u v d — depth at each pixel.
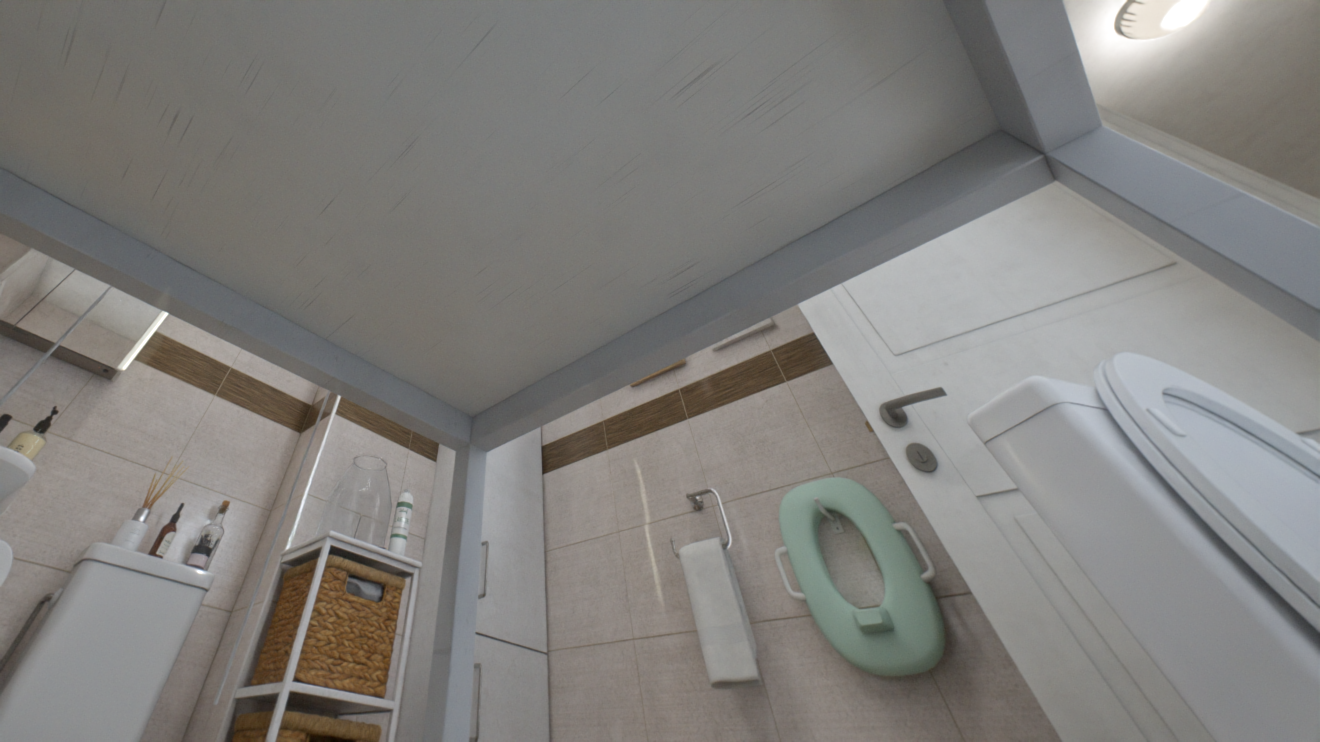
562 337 0.700
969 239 1.124
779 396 1.417
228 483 1.537
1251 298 0.318
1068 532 0.553
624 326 0.677
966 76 0.432
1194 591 0.459
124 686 1.064
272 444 1.698
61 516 1.230
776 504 1.264
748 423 1.437
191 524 1.412
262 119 0.497
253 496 1.568
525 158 0.511
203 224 0.595
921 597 0.949
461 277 0.631
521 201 0.547
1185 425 0.569
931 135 0.470
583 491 1.721
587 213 0.553
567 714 1.340
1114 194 0.373
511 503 1.694
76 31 0.449
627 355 0.659
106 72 0.473
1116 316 0.882
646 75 0.447
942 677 0.907
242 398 1.709
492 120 0.484
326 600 1.133
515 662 1.377
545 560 1.672
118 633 1.099
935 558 1.001
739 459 1.397
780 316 1.559
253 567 1.435
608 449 1.748
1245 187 0.889
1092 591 0.722
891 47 0.420
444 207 0.558
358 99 0.478
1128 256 0.921
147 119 0.505
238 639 0.540
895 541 1.023
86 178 0.559
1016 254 1.044
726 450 1.439
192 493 1.454
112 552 1.160
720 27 0.417
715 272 0.602
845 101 0.453
